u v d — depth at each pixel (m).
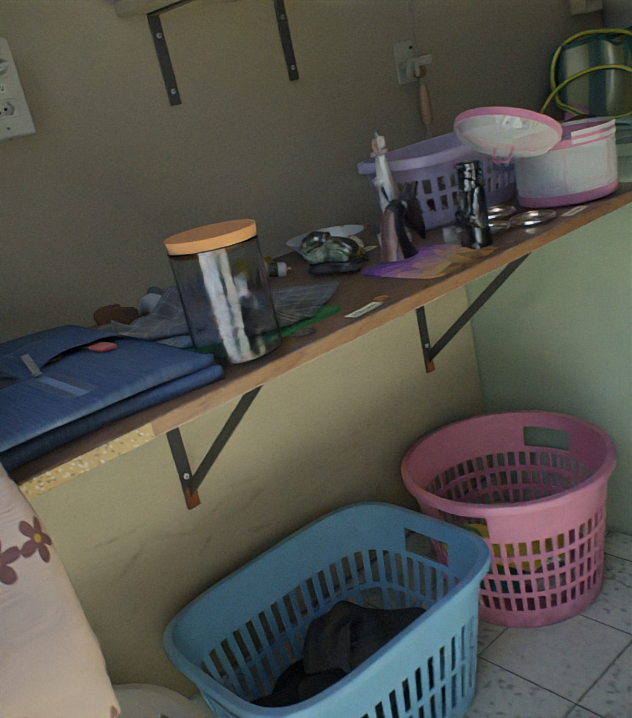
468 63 1.725
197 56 1.295
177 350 0.901
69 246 1.191
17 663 0.635
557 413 1.689
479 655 1.489
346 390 1.600
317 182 1.489
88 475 1.253
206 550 1.421
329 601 1.527
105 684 0.663
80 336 0.981
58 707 0.649
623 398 1.616
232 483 1.441
